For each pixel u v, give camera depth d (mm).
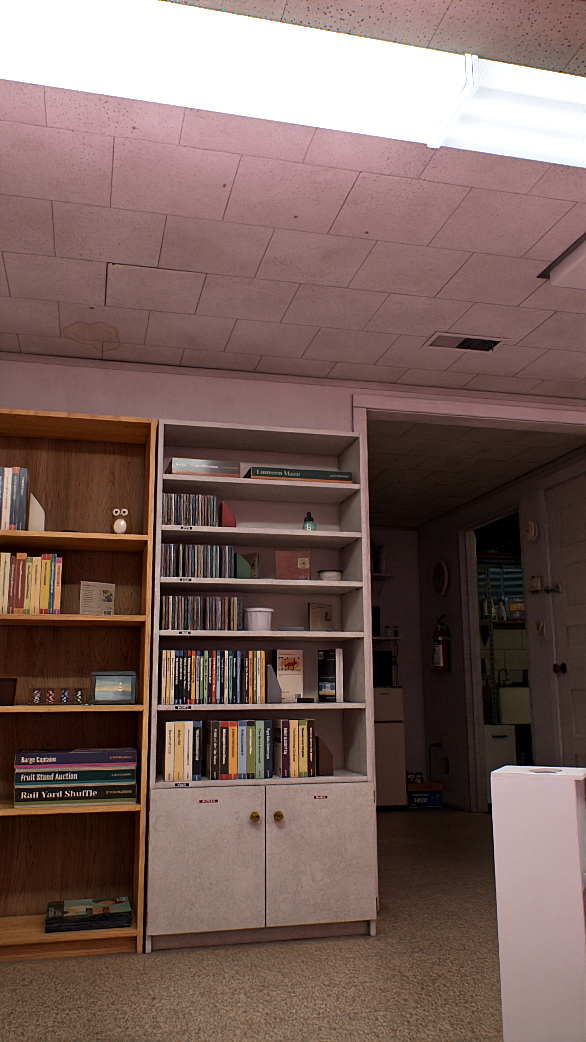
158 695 3087
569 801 1712
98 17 1599
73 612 3198
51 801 2814
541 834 1724
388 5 1656
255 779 2964
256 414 3551
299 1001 2339
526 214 2389
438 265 2675
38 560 2965
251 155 2119
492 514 5742
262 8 1662
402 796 6008
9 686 2930
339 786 3007
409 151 2107
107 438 3306
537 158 2024
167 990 2430
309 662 3374
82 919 2784
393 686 6170
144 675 2940
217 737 2980
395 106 1840
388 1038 2088
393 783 6010
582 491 4705
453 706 6230
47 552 3218
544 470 5100
